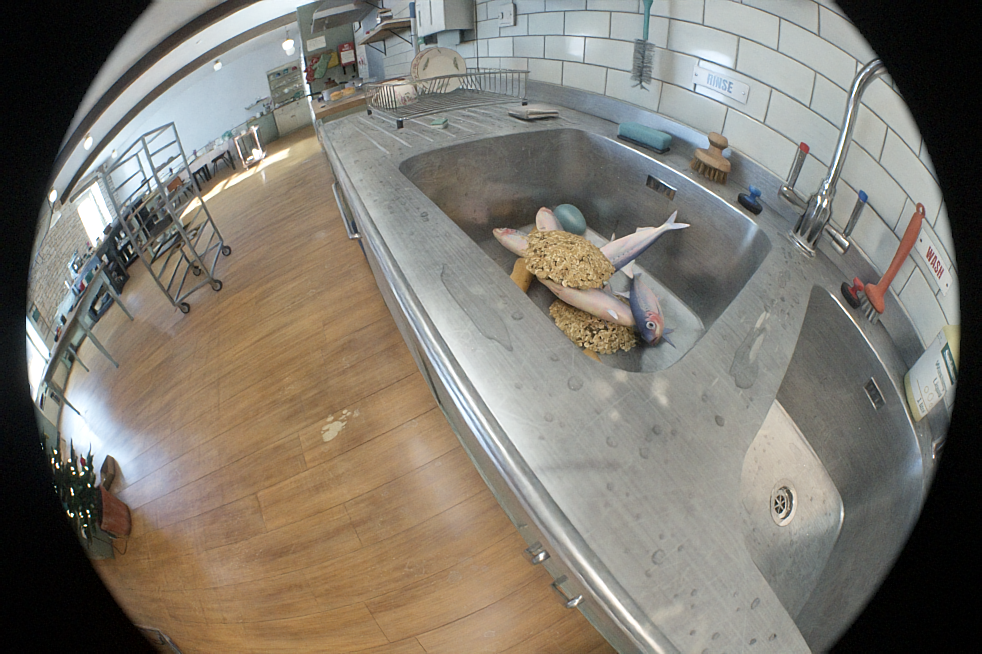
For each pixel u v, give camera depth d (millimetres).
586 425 146
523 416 150
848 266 227
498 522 832
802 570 141
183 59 1271
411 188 318
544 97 704
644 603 82
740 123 320
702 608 71
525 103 615
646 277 526
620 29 388
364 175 362
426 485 912
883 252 143
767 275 224
